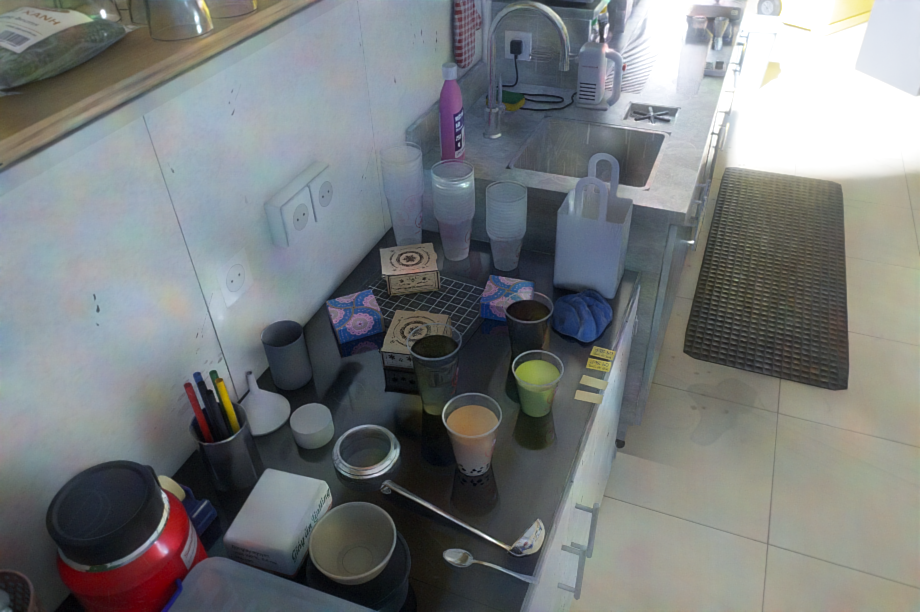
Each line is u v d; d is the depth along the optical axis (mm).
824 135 3755
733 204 3217
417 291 1544
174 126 1015
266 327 1301
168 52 708
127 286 997
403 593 969
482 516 1098
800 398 2275
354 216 1580
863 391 2289
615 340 1408
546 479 1149
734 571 1810
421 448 1208
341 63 1393
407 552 976
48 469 934
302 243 1402
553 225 1724
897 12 4088
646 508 1971
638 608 1742
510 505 1112
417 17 1658
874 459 2073
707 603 1746
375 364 1377
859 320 2565
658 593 1771
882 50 4244
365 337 1441
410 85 1701
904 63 4125
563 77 2131
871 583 1770
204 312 1166
